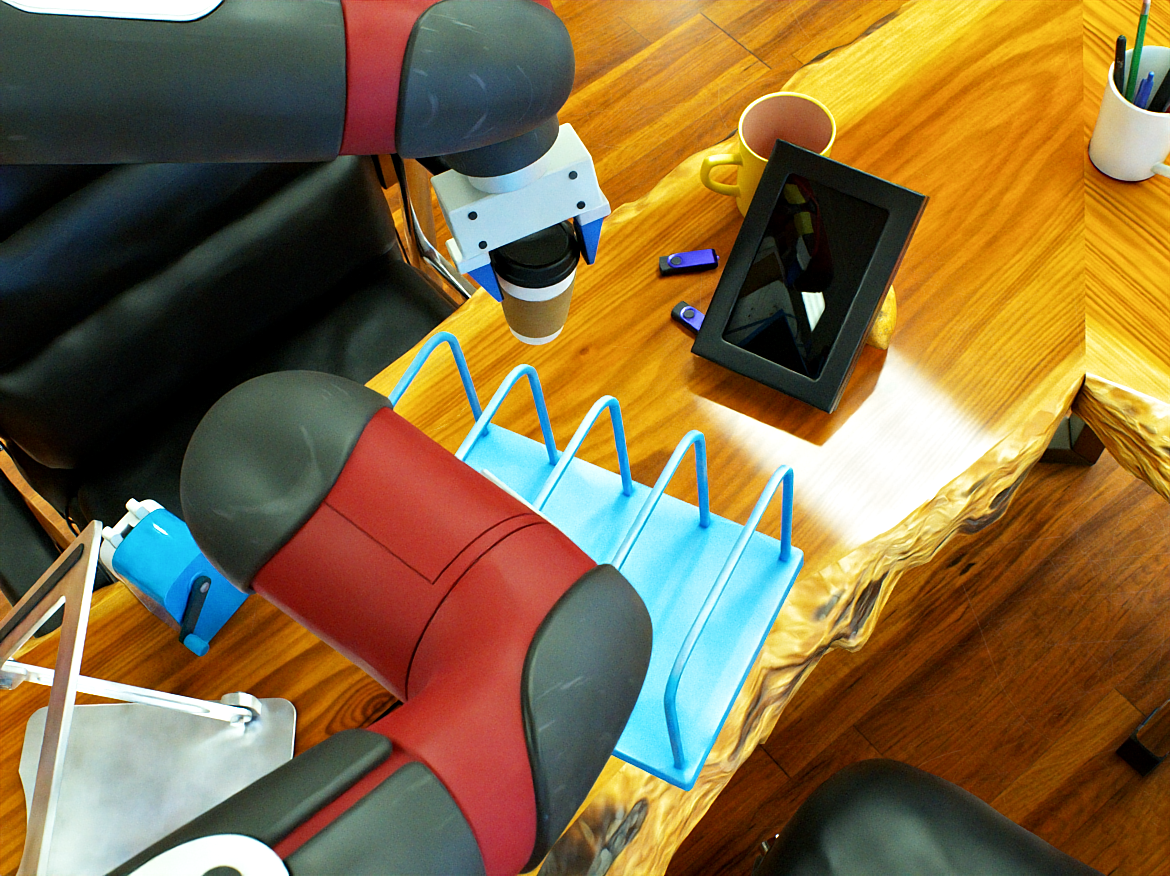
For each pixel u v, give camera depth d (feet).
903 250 3.651
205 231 4.617
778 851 4.322
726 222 4.201
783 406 3.873
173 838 1.208
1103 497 6.422
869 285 3.651
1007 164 4.241
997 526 6.386
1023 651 6.084
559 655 1.406
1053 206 4.152
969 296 4.013
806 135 4.109
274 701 3.520
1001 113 4.341
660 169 7.551
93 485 4.879
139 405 4.789
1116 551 6.287
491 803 1.300
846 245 3.666
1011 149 4.268
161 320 4.663
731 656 2.735
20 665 3.114
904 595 6.249
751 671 3.530
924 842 4.255
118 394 4.694
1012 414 3.814
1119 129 3.994
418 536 1.518
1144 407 3.806
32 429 4.589
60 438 4.643
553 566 1.509
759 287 3.764
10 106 1.942
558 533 1.581
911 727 5.951
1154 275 4.007
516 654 1.399
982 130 4.313
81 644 2.483
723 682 2.710
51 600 2.715
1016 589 6.228
